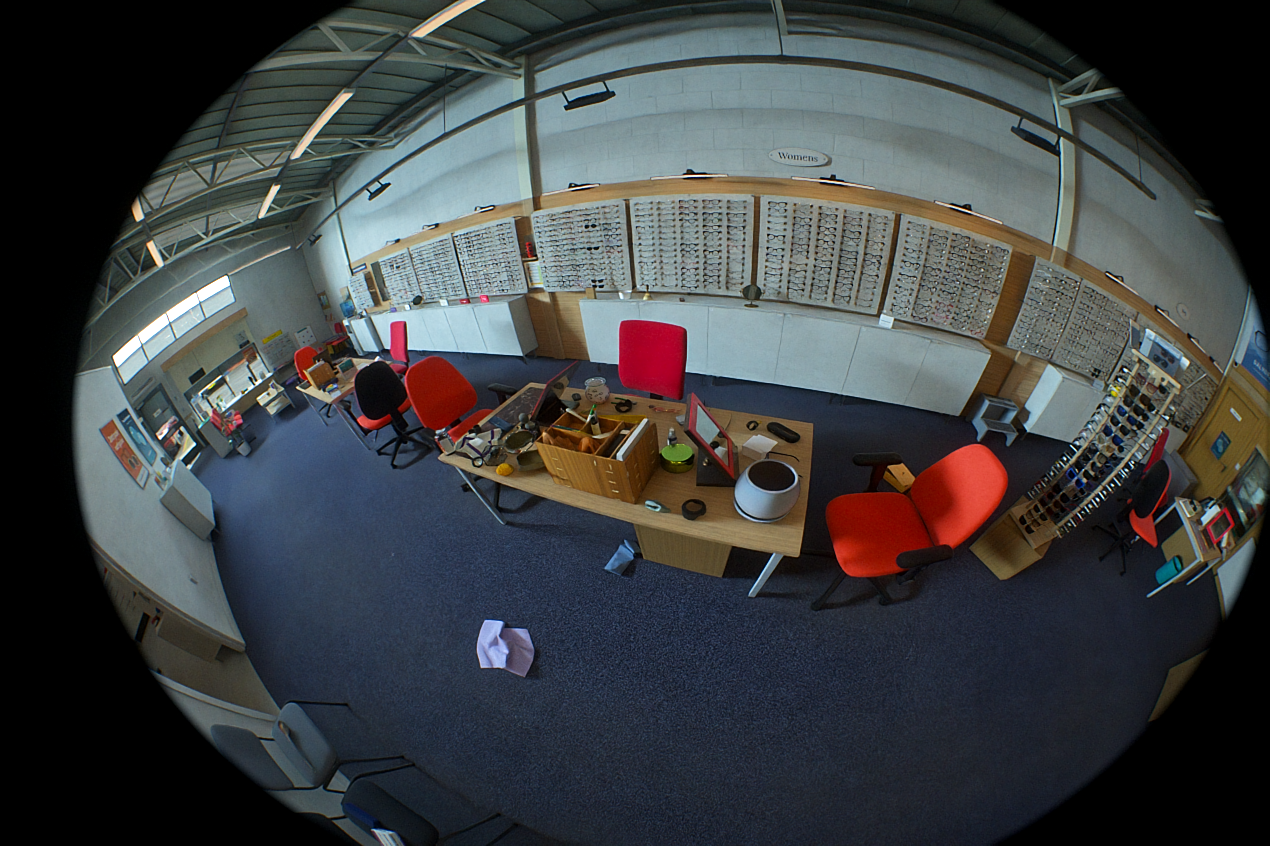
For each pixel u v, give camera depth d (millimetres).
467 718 816
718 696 1033
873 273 2080
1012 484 1870
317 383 2161
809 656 1162
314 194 2364
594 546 1767
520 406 1739
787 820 362
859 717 823
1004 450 2211
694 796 557
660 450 1419
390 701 761
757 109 1445
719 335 2745
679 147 1866
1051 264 1276
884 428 2568
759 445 1342
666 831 358
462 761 578
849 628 1255
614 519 1931
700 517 1121
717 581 1568
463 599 1413
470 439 1462
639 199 2200
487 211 2654
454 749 630
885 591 1332
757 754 744
